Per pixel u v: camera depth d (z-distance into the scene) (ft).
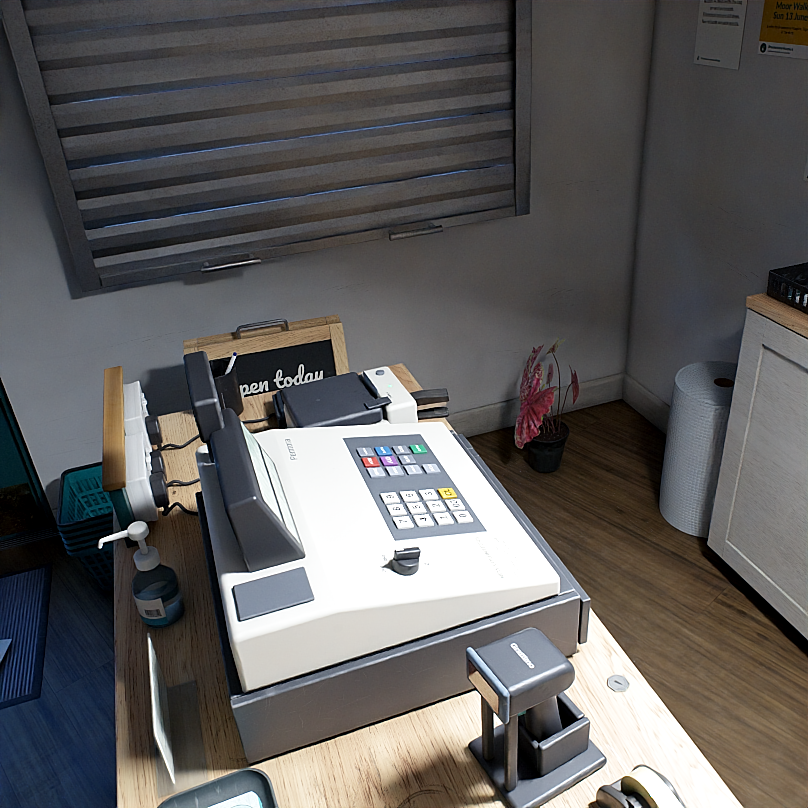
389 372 4.446
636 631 7.080
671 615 7.219
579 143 8.738
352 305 8.742
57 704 6.780
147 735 2.935
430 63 7.605
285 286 8.369
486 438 10.071
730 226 7.934
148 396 8.433
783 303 6.127
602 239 9.447
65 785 6.079
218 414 3.026
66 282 7.586
